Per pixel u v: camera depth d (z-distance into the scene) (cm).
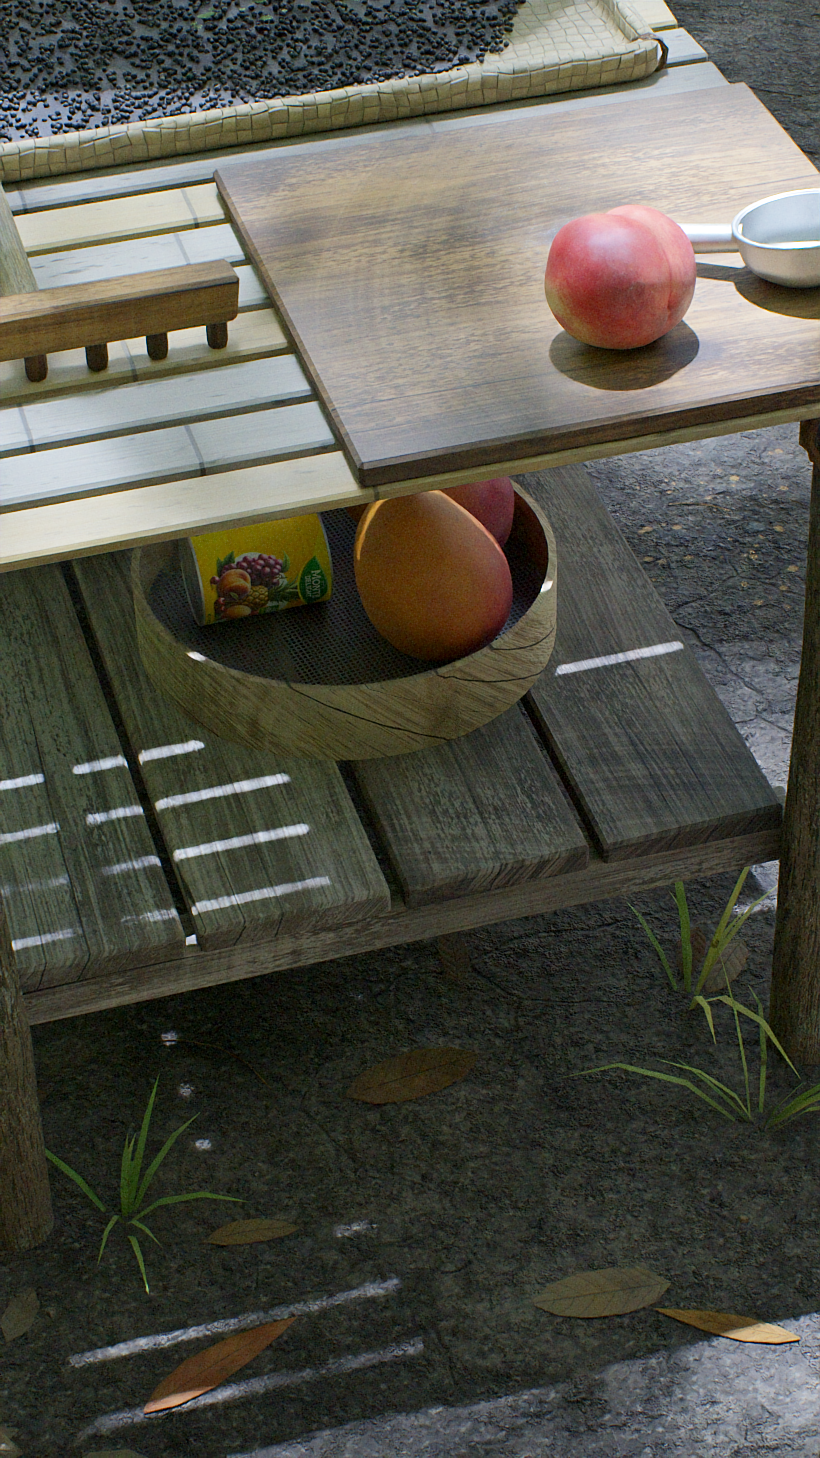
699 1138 217.0
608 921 234.7
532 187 197.4
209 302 183.2
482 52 213.8
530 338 183.3
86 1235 211.2
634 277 176.2
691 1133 217.4
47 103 209.7
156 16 220.2
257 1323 204.9
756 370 180.0
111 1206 213.3
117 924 203.5
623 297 176.4
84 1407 199.7
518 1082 221.7
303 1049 224.8
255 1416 198.8
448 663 224.5
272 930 204.5
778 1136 216.9
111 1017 227.8
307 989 229.7
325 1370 201.6
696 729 218.0
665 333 180.8
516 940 233.3
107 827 211.2
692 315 184.9
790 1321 203.9
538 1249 209.3
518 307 186.0
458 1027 226.2
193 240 196.7
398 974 230.7
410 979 230.2
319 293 187.9
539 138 202.5
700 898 236.5
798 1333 203.1
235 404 181.9
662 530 274.3
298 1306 205.9
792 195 188.3
